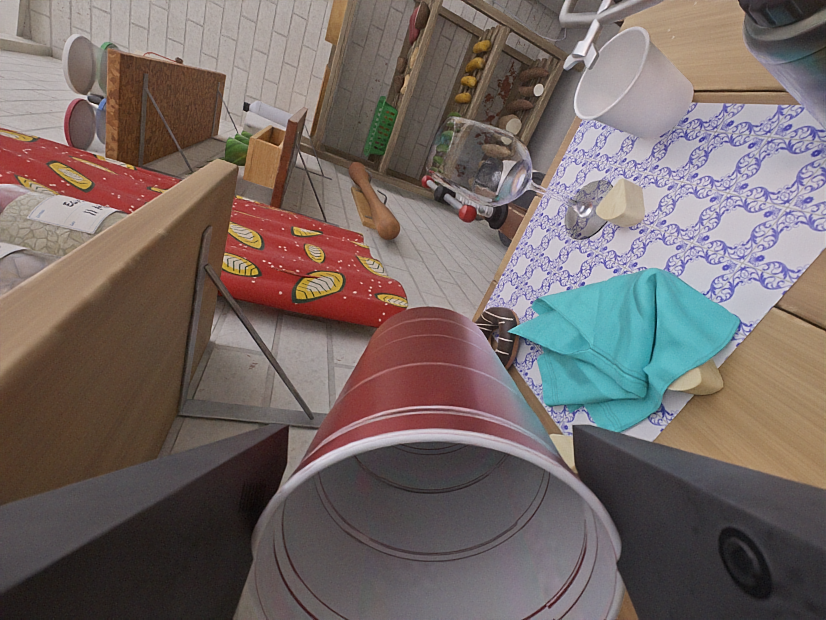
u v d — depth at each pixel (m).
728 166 0.320
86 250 0.152
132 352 0.183
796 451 0.244
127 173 0.630
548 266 0.504
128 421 0.203
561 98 2.008
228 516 0.072
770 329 0.270
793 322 0.259
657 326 0.311
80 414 0.141
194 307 0.300
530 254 0.546
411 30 1.911
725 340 0.286
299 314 0.585
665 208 0.365
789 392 0.253
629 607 0.317
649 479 0.070
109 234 0.169
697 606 0.058
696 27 0.378
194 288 0.294
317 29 1.896
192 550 0.061
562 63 1.858
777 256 0.275
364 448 0.074
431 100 2.182
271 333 0.515
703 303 0.305
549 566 0.111
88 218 0.285
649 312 0.318
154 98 0.882
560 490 0.113
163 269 0.202
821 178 0.261
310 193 1.300
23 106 0.962
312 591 0.107
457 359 0.119
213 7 1.765
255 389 0.415
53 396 0.118
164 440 0.318
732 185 0.313
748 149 0.308
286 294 0.523
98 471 0.175
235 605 0.075
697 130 0.352
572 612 0.099
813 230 0.259
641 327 0.321
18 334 0.106
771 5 0.158
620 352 0.343
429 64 2.087
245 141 0.950
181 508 0.058
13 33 1.615
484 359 0.129
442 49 2.066
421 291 0.873
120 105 0.736
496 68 2.176
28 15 1.641
